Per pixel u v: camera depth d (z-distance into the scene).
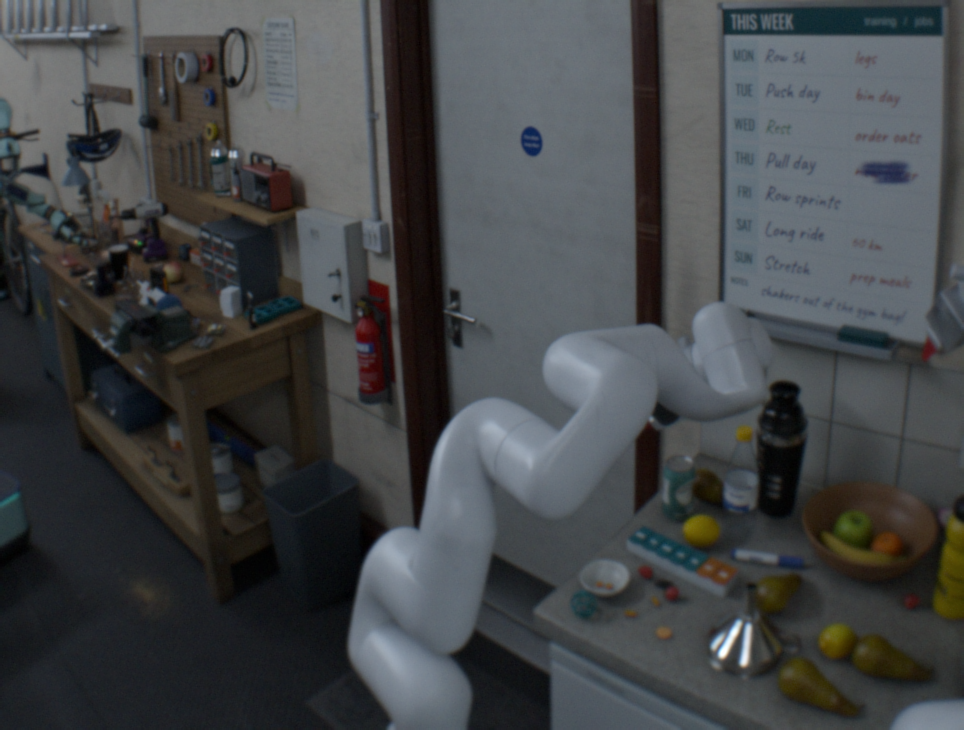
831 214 1.410
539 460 0.743
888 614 1.060
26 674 1.898
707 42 1.582
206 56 2.971
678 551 1.278
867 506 1.290
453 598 0.748
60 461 3.160
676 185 1.658
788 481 1.354
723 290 1.579
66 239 3.610
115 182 3.938
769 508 1.374
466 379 2.320
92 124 4.120
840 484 1.318
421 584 0.761
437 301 2.340
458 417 0.846
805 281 1.453
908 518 1.224
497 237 2.183
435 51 2.295
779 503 1.363
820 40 1.404
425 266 2.318
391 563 0.811
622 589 1.205
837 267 1.406
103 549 2.578
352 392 2.566
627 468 1.924
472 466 0.810
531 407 2.143
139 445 2.939
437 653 0.782
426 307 2.323
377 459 2.507
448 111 2.278
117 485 3.014
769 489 1.369
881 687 0.915
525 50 2.059
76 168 3.043
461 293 2.303
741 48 1.519
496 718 1.863
